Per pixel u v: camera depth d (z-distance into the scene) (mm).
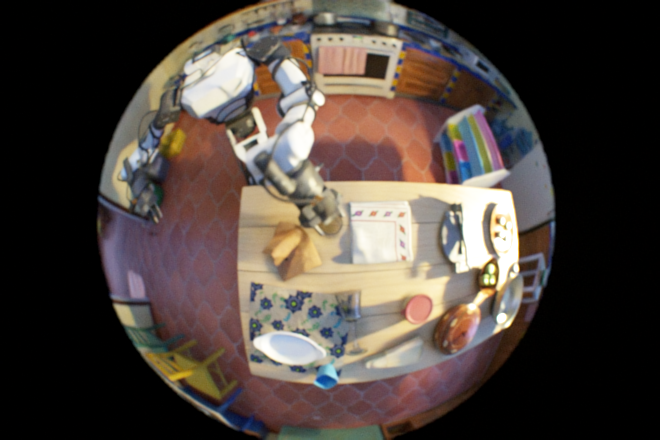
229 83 422
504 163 1589
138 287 1388
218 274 1434
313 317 576
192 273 1440
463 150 1300
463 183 1148
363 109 1734
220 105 500
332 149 1633
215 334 1309
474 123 1029
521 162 990
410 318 503
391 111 1726
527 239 1049
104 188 564
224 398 1079
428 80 1359
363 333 558
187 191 1616
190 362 825
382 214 636
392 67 1271
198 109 448
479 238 605
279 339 549
